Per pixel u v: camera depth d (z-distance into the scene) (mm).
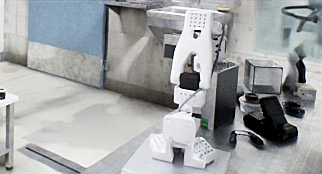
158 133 771
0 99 2166
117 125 2921
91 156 2445
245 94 910
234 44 2949
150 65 3411
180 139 610
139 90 3497
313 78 1198
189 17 725
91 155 2457
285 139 763
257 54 2850
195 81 681
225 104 820
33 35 4233
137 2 3139
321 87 1110
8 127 2219
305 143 751
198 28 711
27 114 3065
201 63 688
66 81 3931
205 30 705
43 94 3530
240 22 2911
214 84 784
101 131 2808
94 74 3740
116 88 3653
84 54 3802
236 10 2923
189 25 723
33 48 4244
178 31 2767
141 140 738
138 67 3489
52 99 3412
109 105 3320
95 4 3681
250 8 2860
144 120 3032
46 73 4180
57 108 3211
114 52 3642
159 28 2858
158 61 3360
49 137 2684
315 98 992
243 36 2904
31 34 4252
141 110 3235
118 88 3639
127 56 3555
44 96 3479
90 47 3752
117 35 3609
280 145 738
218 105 797
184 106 675
